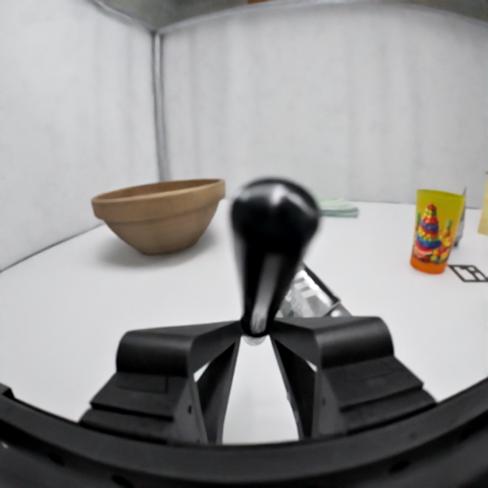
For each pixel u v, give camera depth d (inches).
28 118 15.60
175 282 13.11
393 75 26.38
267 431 5.05
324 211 24.97
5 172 14.18
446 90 24.32
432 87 25.03
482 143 25.29
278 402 5.94
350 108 29.60
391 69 26.14
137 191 21.22
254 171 37.10
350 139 31.16
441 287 10.56
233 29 28.94
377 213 26.35
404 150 29.40
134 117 31.74
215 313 10.32
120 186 30.33
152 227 14.13
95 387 6.01
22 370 5.78
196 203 14.52
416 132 27.96
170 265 15.31
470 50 20.41
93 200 13.70
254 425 5.25
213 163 37.90
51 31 14.22
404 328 8.25
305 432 2.28
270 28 27.80
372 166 31.60
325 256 15.63
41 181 18.64
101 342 8.15
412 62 24.30
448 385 5.21
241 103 33.43
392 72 26.26
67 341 7.89
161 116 36.07
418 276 11.98
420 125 27.63
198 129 36.29
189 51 31.99
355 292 11.23
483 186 27.32
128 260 16.26
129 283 12.99
